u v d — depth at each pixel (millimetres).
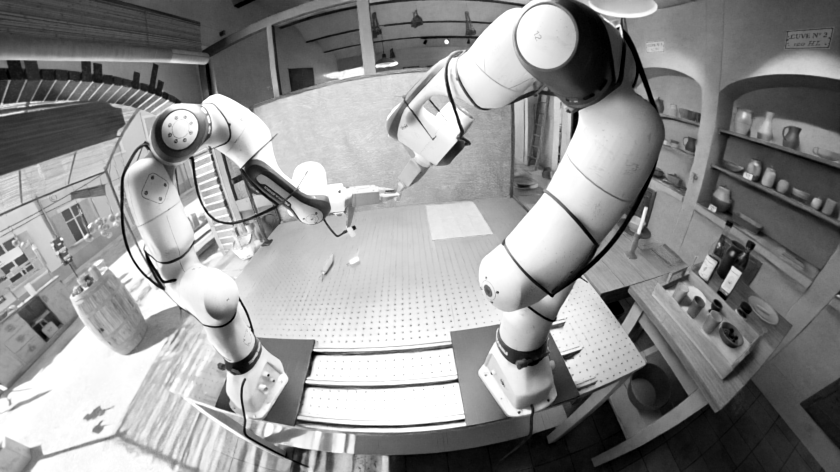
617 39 133
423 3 2115
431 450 857
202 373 568
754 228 709
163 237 288
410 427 480
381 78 1162
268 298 914
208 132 329
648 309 593
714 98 788
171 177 301
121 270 3079
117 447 550
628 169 187
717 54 594
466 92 340
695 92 1087
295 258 1166
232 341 440
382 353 675
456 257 1055
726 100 738
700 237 1250
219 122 341
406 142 533
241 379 460
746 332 311
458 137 502
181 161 285
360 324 782
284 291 949
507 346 475
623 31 141
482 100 341
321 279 1004
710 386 285
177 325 1812
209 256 3107
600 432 878
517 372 461
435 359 648
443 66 343
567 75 162
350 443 894
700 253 1257
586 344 595
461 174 1484
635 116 156
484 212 1401
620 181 199
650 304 600
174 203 306
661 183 1655
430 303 841
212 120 326
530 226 324
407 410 521
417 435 929
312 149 1344
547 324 414
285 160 1360
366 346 681
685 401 365
